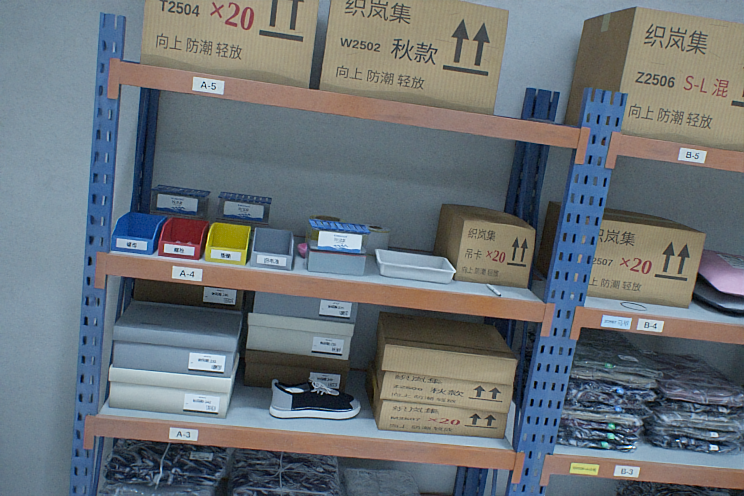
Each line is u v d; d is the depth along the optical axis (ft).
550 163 7.543
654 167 7.664
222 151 7.184
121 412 6.007
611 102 6.157
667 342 8.115
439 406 6.390
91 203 5.497
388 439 6.221
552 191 7.609
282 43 5.629
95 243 5.564
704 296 6.801
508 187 7.469
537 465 6.354
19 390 7.495
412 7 5.651
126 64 5.310
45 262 7.243
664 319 6.177
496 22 5.721
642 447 6.807
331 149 7.287
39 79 6.873
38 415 7.572
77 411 5.834
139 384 6.032
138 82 5.345
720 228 7.886
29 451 7.646
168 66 5.539
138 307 6.422
